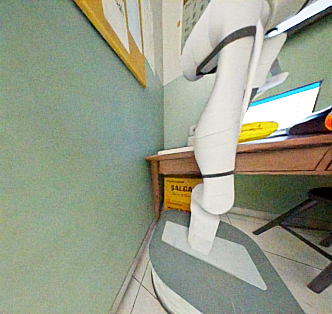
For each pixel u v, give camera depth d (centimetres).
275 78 25.4
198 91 69.6
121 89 35.0
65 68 19.5
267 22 18.3
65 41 19.2
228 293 26.8
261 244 59.0
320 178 54.6
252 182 72.0
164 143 99.7
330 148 24.3
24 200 16.0
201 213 33.1
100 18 23.7
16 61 14.2
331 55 41.3
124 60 33.5
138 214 57.6
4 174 14.0
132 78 40.6
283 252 53.4
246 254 34.1
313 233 60.0
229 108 17.3
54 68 18.0
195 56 18.0
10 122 14.1
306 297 38.4
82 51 22.1
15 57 14.1
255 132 31.3
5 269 14.8
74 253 24.4
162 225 54.5
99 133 28.1
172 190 80.5
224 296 26.4
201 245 35.8
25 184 16.0
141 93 48.6
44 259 19.1
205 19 15.0
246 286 27.5
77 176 23.5
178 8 60.1
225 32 13.8
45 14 16.4
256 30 14.0
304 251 52.3
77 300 26.3
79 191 24.2
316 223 61.5
